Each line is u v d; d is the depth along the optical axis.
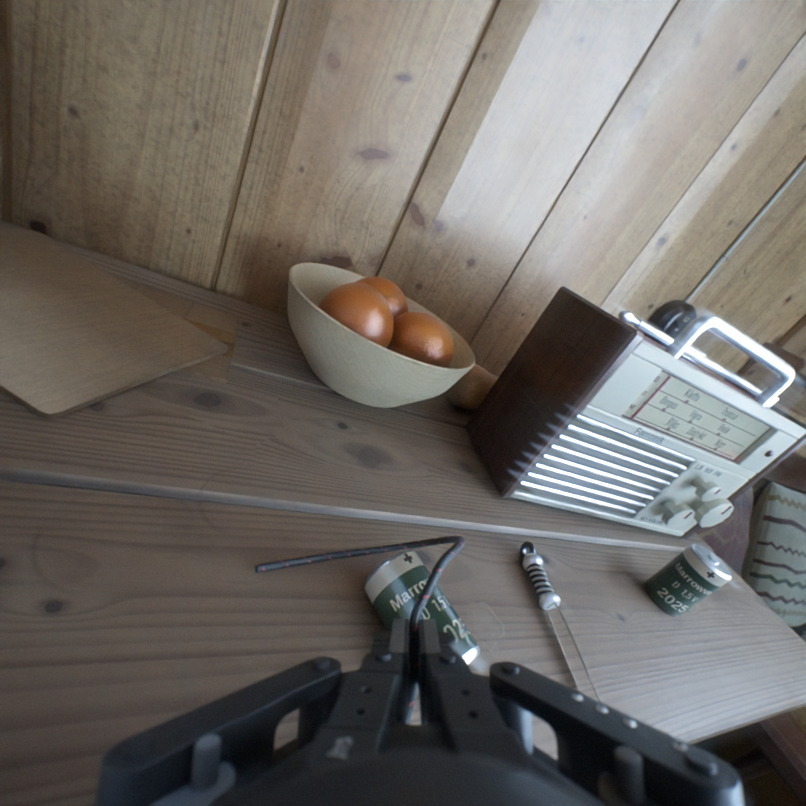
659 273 0.605
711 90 0.465
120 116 0.346
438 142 0.428
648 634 0.302
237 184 0.407
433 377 0.326
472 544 0.291
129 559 0.174
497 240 0.505
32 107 0.331
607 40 0.408
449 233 0.484
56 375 0.230
